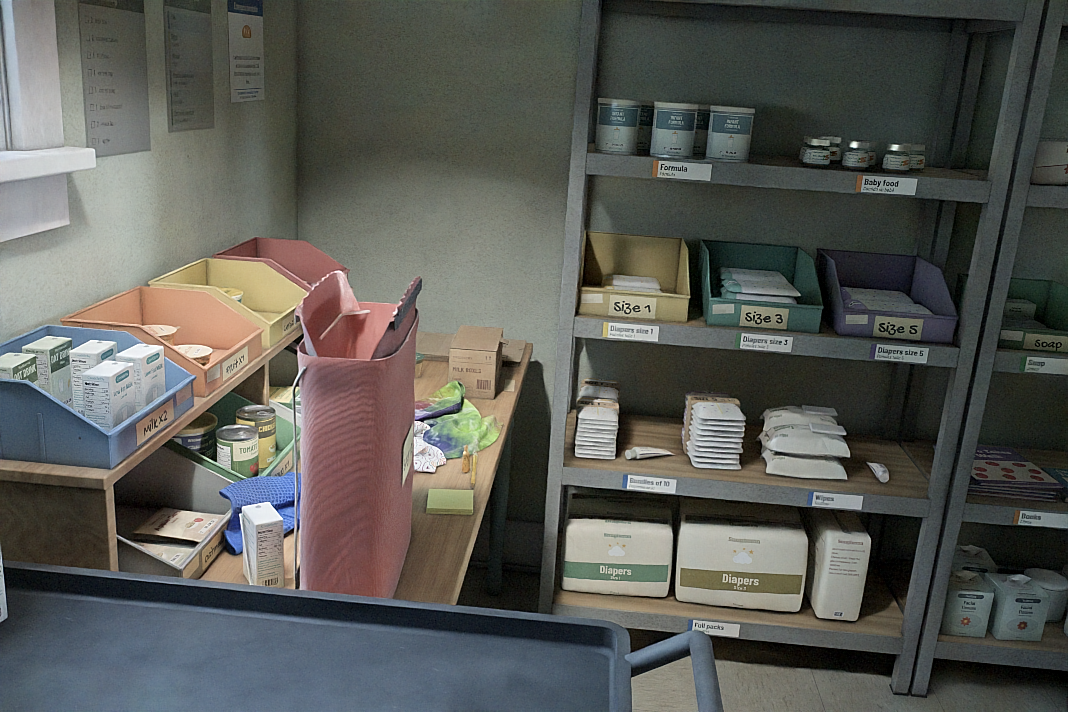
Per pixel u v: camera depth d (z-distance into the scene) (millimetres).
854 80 2474
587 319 2220
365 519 1208
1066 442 2687
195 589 1081
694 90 2512
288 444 1766
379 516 1216
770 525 2449
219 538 1384
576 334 2232
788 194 2565
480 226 2654
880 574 2695
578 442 2383
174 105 1868
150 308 1713
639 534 2432
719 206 2588
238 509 1426
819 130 2514
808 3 2000
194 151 1979
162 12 1790
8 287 1390
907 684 2407
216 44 2044
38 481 1189
